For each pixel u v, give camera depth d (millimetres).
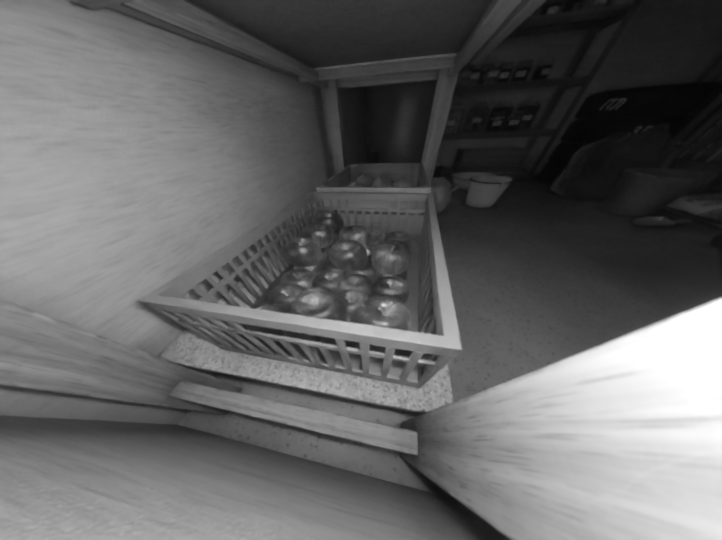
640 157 1103
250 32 310
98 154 252
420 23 309
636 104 1219
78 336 198
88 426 244
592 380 54
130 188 286
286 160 643
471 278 739
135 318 313
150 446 222
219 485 162
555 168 1659
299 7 252
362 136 1587
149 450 208
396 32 335
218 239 439
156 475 154
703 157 1375
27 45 197
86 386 208
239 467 220
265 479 201
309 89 719
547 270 759
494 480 89
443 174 1902
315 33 324
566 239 942
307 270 405
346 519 153
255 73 474
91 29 234
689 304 598
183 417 415
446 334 158
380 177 785
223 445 311
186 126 346
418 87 1044
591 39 1340
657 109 1195
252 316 182
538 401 71
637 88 1193
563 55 1431
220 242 445
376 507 194
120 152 271
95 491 115
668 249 838
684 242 877
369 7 260
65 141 227
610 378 50
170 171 332
